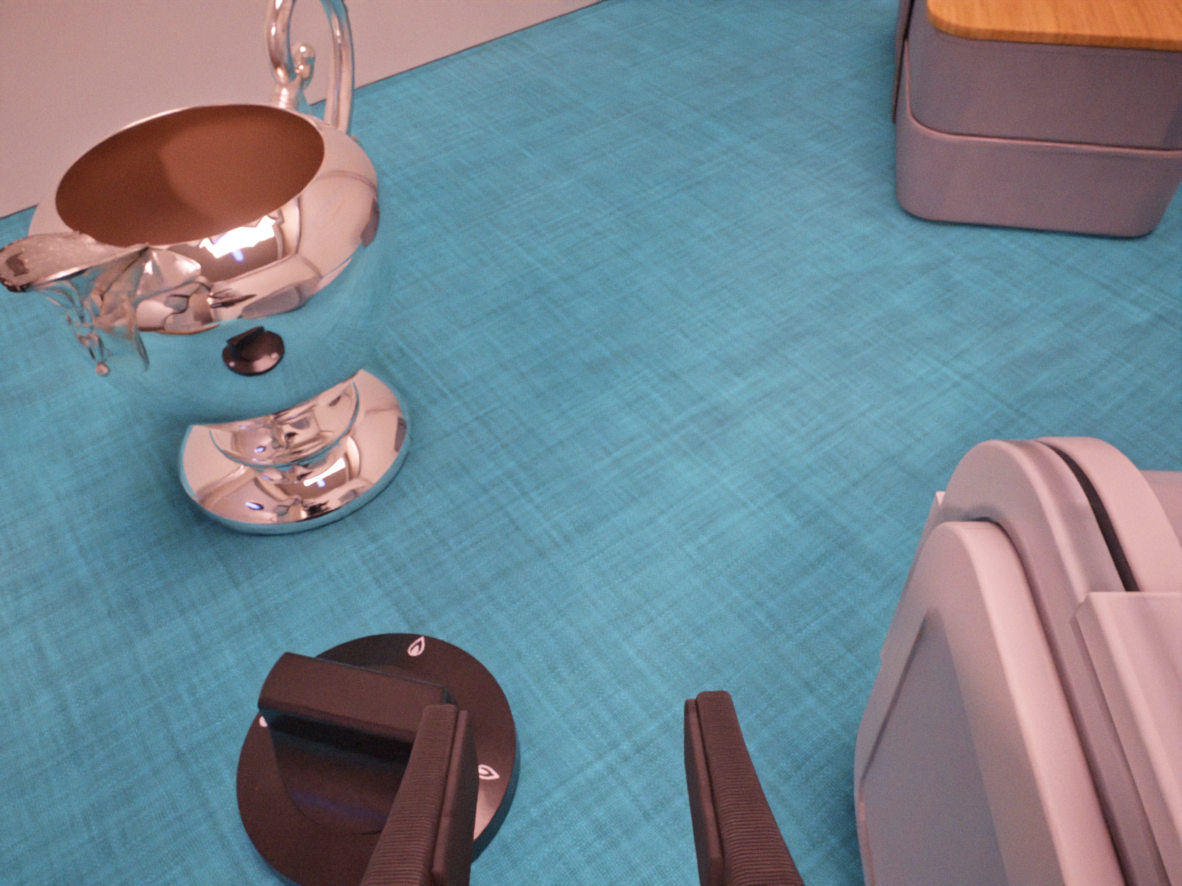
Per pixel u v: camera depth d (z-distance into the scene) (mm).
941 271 373
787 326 355
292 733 225
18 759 252
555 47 515
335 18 292
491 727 242
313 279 235
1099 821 113
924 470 305
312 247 235
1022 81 342
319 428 300
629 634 270
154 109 439
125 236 290
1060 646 125
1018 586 136
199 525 303
